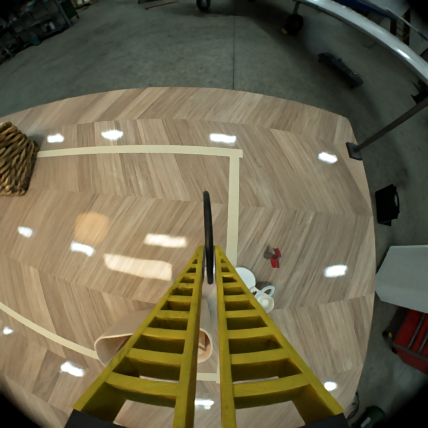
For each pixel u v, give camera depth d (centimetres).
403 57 59.0
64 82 167.4
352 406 74.1
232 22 220.7
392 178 143.8
